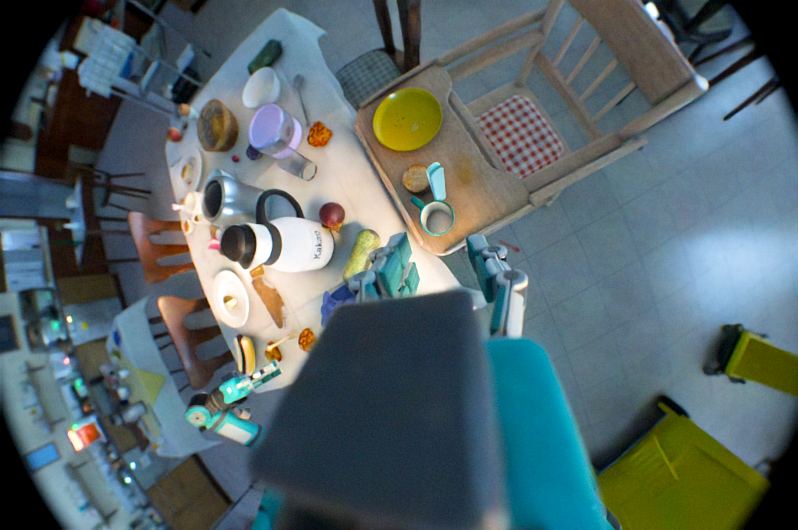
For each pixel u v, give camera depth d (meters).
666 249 0.878
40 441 1.033
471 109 0.573
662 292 0.907
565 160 0.375
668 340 0.916
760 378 0.541
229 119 0.504
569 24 0.829
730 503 0.352
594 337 1.038
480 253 0.126
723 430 0.811
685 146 0.767
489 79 1.005
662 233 0.876
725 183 0.716
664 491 0.605
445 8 0.983
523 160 0.539
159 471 1.822
